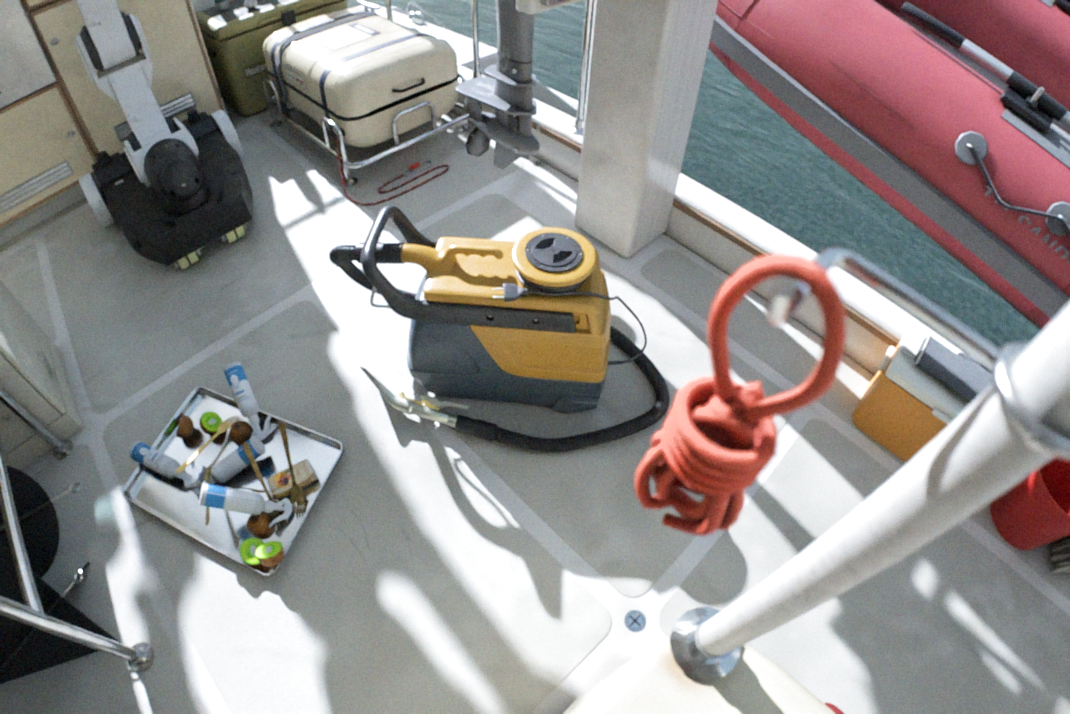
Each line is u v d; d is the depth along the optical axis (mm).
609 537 1059
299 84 1732
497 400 1241
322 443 1177
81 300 1451
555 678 887
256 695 839
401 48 1656
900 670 862
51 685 794
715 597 978
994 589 945
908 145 1123
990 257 1082
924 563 997
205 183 1427
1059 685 798
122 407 1216
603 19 1145
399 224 1085
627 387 1291
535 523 1079
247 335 1371
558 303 998
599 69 1241
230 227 1535
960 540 1024
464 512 1089
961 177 1060
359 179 1818
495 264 1054
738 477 255
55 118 1521
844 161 1325
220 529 1036
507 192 1772
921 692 831
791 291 165
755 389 254
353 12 1945
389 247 1027
